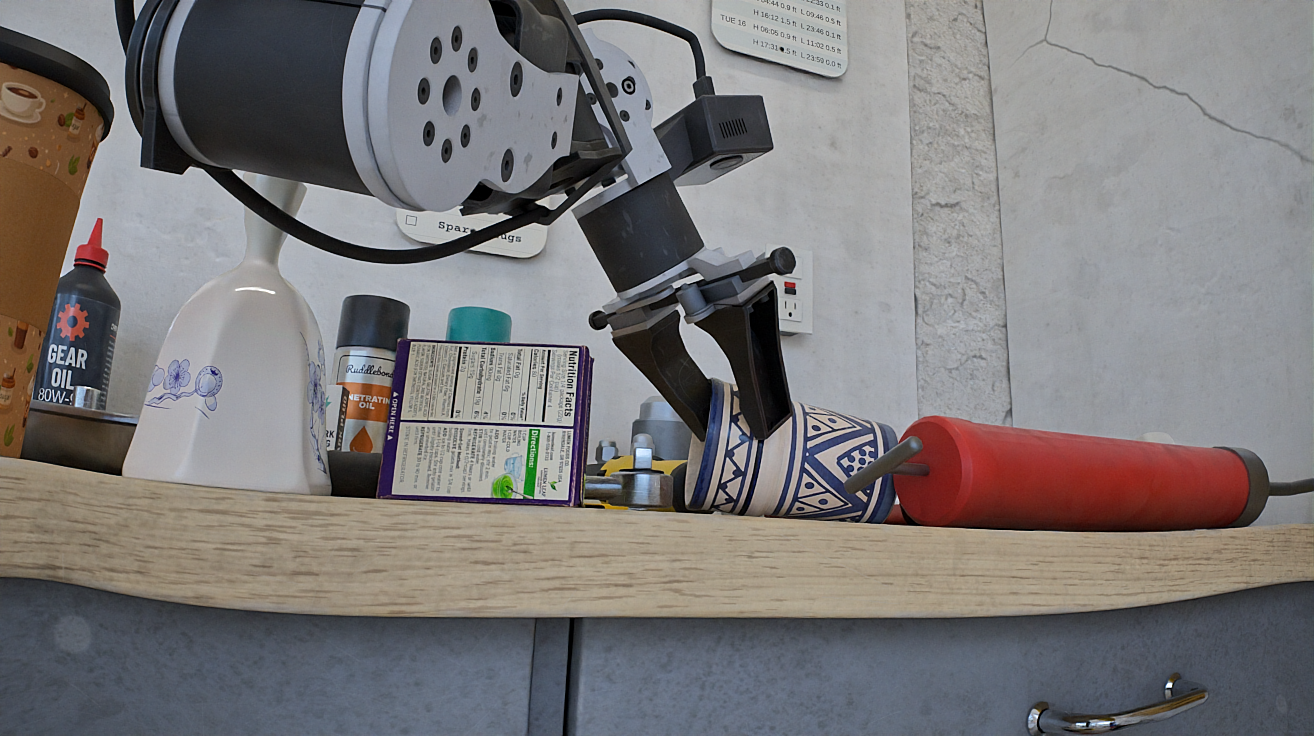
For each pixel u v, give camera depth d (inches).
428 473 12.85
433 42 6.95
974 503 14.85
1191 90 34.64
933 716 14.66
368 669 11.43
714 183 40.39
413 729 11.48
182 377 10.46
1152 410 35.79
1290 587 19.84
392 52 6.35
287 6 6.60
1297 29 29.03
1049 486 15.53
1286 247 29.20
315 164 7.13
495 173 8.81
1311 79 28.33
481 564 10.22
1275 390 29.28
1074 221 41.73
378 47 6.38
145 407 10.58
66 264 28.73
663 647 13.08
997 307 45.80
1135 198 37.97
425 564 9.98
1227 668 18.17
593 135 12.34
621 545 10.93
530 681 12.27
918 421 16.16
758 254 40.50
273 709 10.82
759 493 16.57
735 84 42.09
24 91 9.86
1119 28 39.33
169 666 10.38
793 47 43.23
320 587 9.49
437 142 7.39
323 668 11.21
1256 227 30.87
